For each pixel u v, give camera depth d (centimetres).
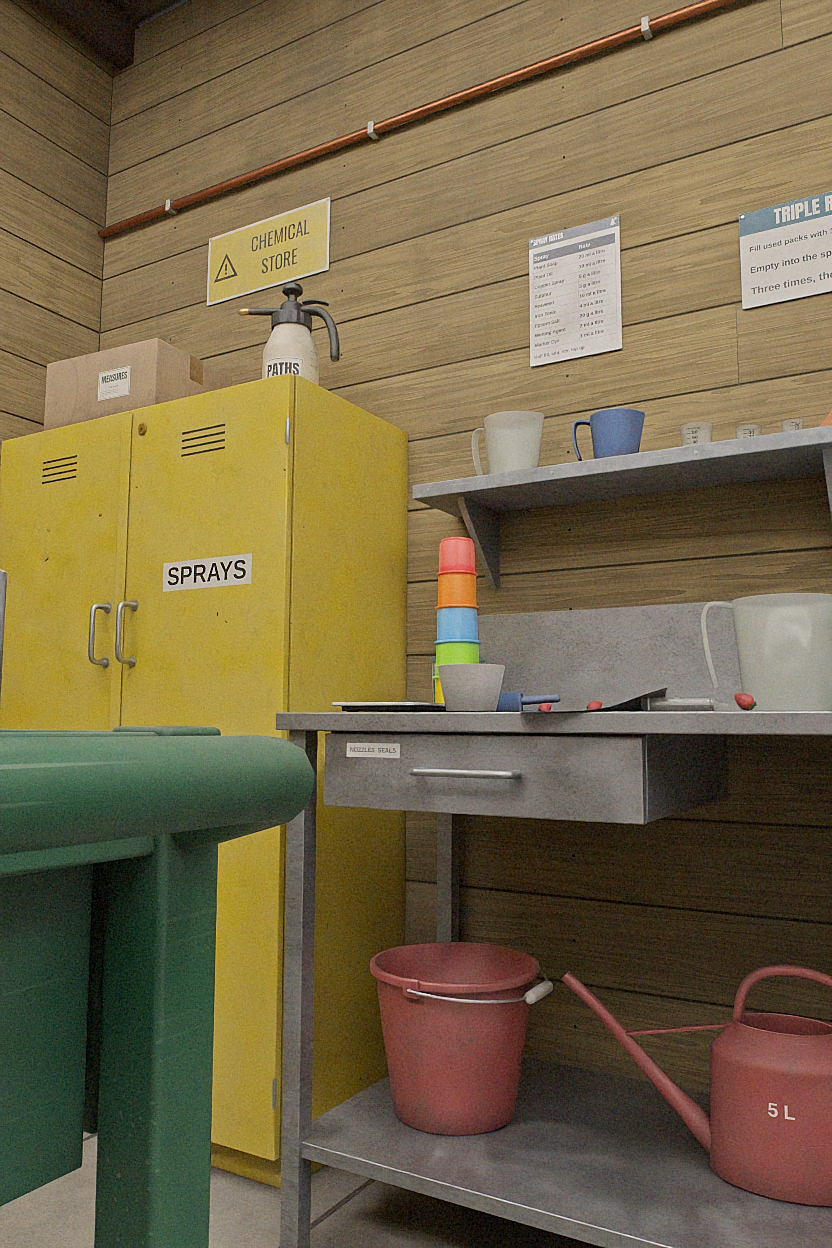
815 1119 130.2
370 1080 192.9
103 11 275.9
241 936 174.3
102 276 283.3
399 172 229.1
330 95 243.1
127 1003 30.1
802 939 166.5
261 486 182.3
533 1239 154.0
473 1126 151.8
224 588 184.7
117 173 284.5
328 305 214.8
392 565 210.8
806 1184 129.5
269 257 247.8
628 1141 149.9
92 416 221.0
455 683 145.4
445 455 214.4
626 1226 124.1
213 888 31.9
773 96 183.5
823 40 179.5
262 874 173.1
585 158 203.4
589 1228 124.5
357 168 236.0
